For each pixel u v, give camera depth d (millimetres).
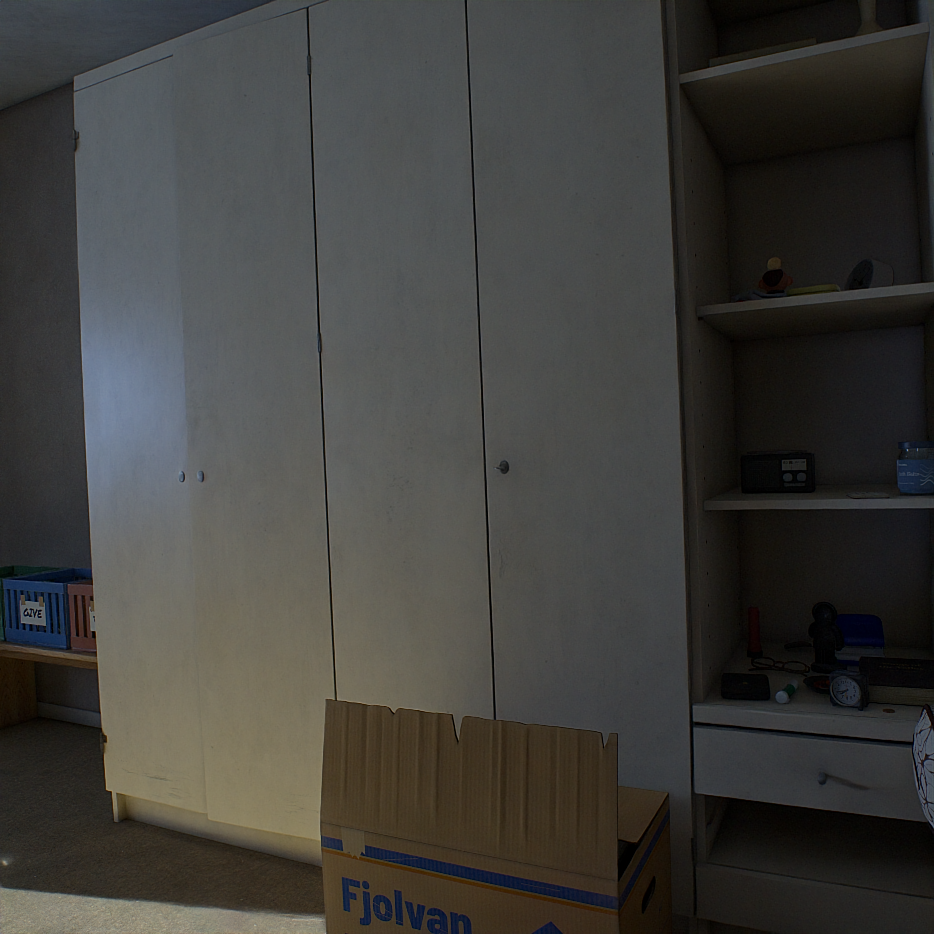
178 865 2047
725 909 1531
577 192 1613
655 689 1579
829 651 1717
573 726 1657
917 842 1588
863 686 1460
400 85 1782
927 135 1511
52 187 3187
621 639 1606
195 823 2208
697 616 1559
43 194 3212
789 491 1721
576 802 1238
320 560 1921
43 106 3200
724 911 1532
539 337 1660
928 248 1622
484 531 1730
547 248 1645
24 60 2923
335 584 1906
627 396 1584
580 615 1642
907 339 1863
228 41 1977
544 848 1253
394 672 1843
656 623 1574
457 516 1757
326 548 1913
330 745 1446
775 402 1998
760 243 1999
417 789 1359
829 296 1489
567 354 1635
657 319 1552
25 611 2783
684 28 1616
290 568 1955
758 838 1649
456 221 1733
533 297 1662
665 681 1570
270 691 1991
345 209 1857
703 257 1704
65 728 3161
